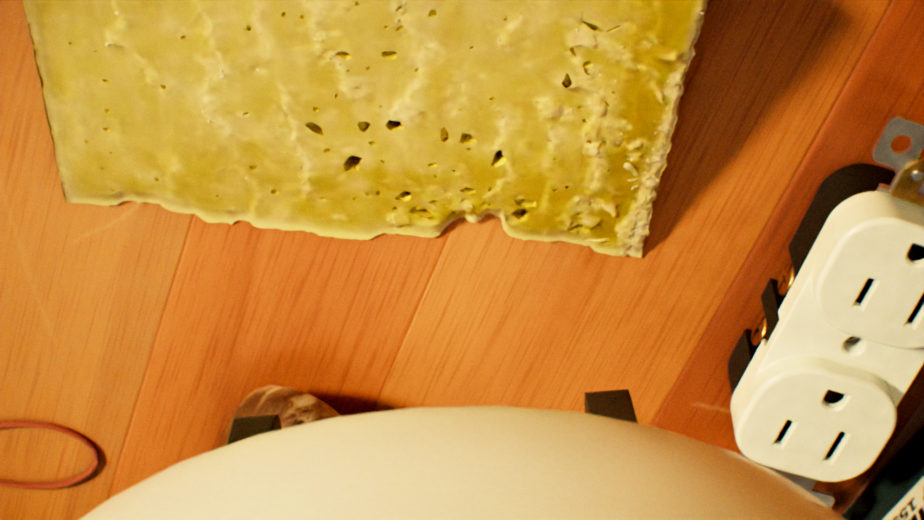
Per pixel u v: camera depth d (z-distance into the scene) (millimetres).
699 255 321
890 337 300
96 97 289
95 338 340
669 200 313
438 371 341
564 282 326
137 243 324
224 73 281
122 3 269
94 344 341
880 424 313
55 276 330
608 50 272
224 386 346
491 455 93
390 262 325
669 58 272
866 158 306
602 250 320
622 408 130
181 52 278
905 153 283
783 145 305
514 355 338
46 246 326
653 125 287
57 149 304
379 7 266
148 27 274
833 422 313
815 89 297
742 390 318
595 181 301
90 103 291
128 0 268
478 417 99
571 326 333
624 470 92
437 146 296
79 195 316
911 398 341
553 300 329
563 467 92
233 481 94
